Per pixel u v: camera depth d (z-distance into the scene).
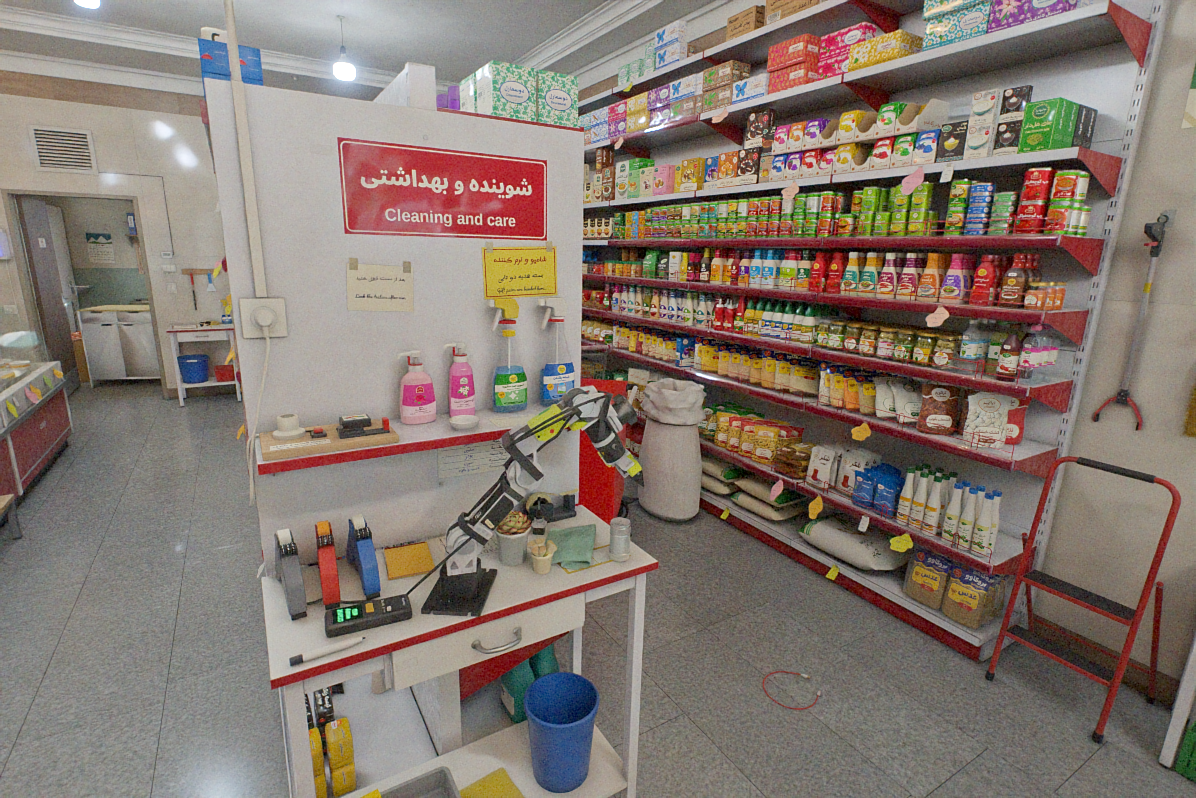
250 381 1.274
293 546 1.238
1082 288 2.323
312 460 1.184
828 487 3.137
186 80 5.880
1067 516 2.497
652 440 3.713
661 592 2.962
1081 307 2.332
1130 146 2.154
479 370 1.542
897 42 2.499
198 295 6.324
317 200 1.265
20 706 2.140
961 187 2.351
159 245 6.062
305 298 1.294
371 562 1.291
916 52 2.561
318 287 1.303
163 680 2.284
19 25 4.681
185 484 4.145
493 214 1.470
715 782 1.899
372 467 1.451
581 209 1.593
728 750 2.023
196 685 2.262
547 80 1.516
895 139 2.603
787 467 3.259
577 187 1.573
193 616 2.680
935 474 2.651
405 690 2.070
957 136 2.335
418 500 1.532
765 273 3.282
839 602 2.910
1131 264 2.233
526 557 1.486
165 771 1.891
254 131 1.182
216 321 6.416
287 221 1.245
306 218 1.262
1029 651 2.576
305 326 1.306
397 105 1.307
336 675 1.136
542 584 1.367
